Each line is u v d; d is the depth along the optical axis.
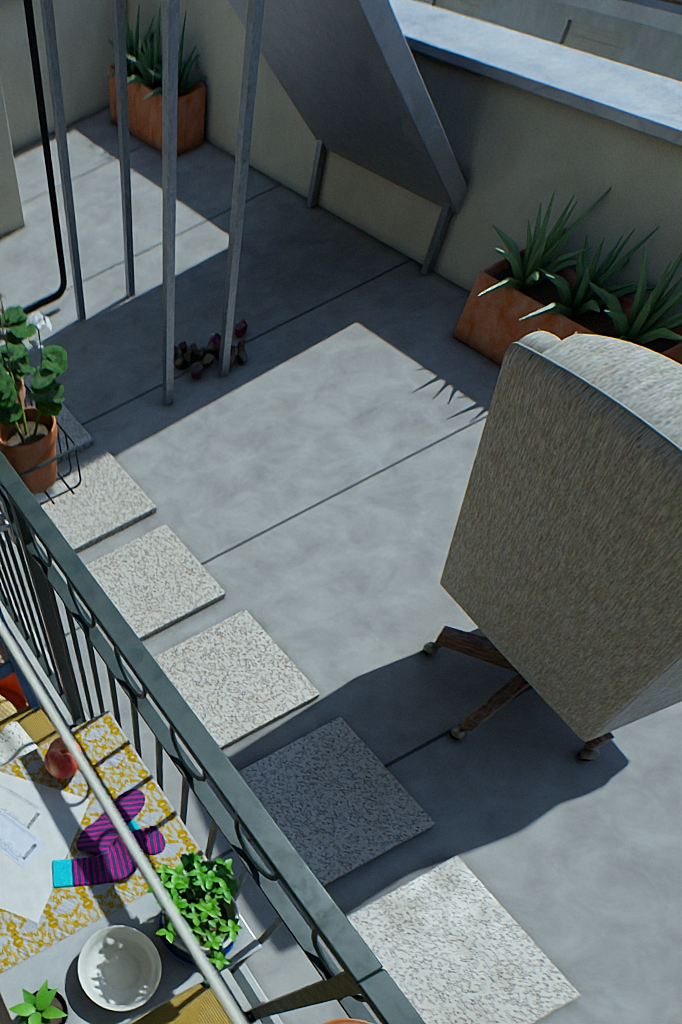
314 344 2.792
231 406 2.715
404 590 2.176
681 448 0.942
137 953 1.093
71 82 3.932
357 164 2.933
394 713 1.991
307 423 2.594
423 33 2.458
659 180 2.044
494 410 1.246
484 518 1.454
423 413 2.507
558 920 1.666
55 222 2.911
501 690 1.828
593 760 1.825
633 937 1.620
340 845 1.815
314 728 2.016
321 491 2.427
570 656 1.419
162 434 2.716
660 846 1.699
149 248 3.336
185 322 3.018
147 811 1.211
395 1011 0.703
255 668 2.111
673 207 2.045
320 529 2.350
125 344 3.026
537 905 1.689
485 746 1.896
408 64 2.085
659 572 1.075
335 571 2.259
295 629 2.185
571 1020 1.567
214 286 3.099
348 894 1.783
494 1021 1.568
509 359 1.144
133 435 2.745
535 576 1.386
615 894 1.669
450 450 2.404
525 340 1.114
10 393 1.146
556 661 1.477
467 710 1.954
